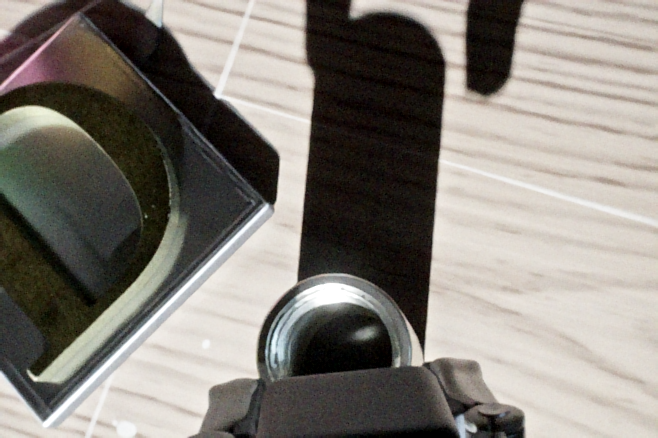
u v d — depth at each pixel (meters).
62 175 0.301
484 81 0.295
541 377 0.273
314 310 0.259
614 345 0.272
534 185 0.285
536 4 0.297
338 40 0.305
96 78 0.306
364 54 0.303
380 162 0.295
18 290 0.287
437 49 0.299
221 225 0.289
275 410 0.113
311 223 0.294
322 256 0.291
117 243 0.293
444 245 0.286
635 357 0.271
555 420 0.270
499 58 0.296
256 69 0.308
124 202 0.296
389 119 0.297
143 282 0.286
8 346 0.292
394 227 0.290
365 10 0.306
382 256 0.288
